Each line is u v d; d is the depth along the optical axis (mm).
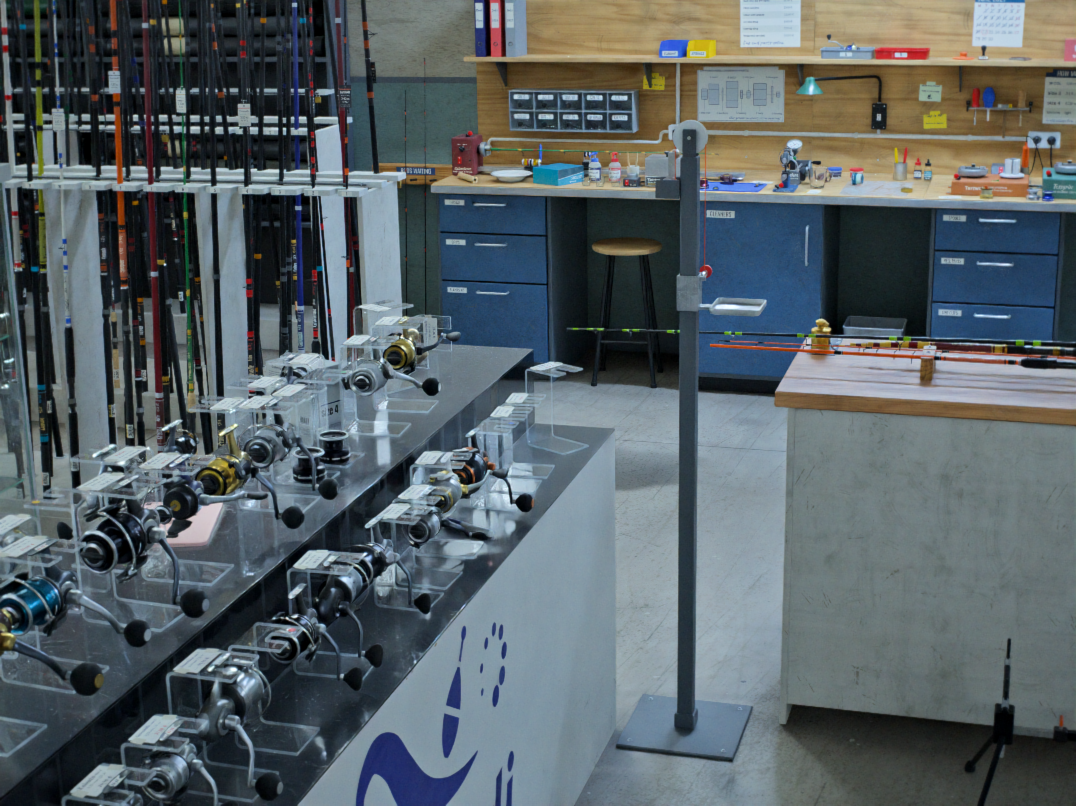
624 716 4365
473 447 3399
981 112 7305
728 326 7231
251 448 2905
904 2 7272
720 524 5745
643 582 5252
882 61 7191
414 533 3072
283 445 2919
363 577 2858
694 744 4187
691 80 7632
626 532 5686
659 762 4120
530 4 7749
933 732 4241
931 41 7284
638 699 4459
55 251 5521
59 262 5548
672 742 4199
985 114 7303
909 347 4245
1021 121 7267
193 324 5779
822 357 4353
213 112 5200
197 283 7267
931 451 3996
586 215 7938
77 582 2348
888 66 7366
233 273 5558
